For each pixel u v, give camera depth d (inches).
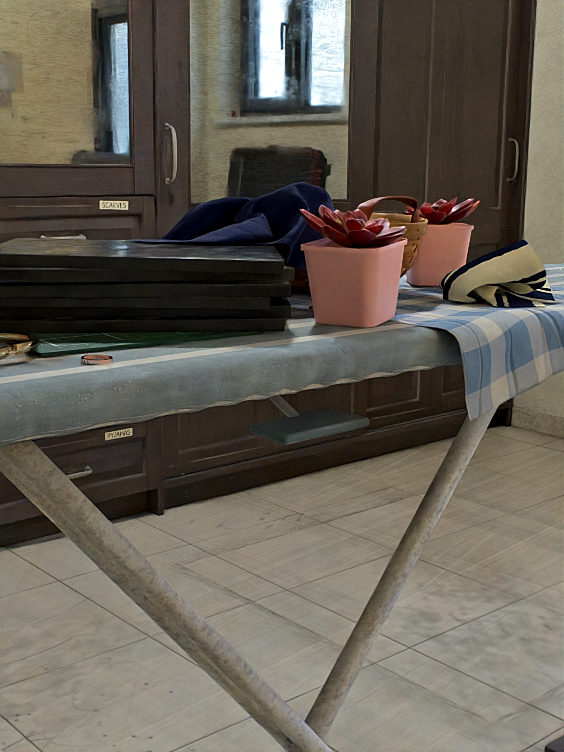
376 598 44.12
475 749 73.15
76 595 98.29
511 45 151.59
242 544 111.88
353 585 101.34
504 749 73.20
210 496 127.09
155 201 113.36
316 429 31.09
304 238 36.80
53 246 32.84
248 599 97.84
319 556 108.74
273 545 111.70
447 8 141.39
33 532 112.49
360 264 32.01
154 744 73.32
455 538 114.39
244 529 116.45
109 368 25.93
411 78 139.02
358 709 78.33
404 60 137.60
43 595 98.20
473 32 145.73
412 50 138.29
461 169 148.73
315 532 115.78
